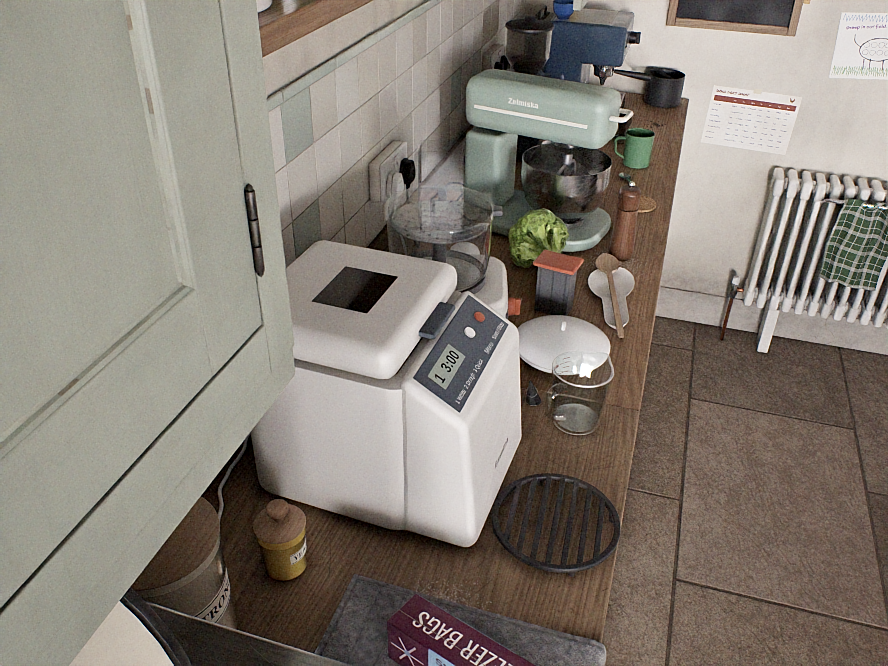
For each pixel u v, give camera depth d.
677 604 2.077
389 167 1.611
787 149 2.762
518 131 1.738
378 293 1.029
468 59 2.171
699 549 2.233
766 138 2.762
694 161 2.889
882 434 2.649
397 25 1.593
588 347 1.374
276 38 0.735
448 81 2.019
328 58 1.346
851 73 2.567
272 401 0.617
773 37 2.587
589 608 0.988
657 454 2.564
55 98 0.354
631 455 1.225
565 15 2.376
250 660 0.607
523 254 1.659
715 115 2.775
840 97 2.619
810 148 2.735
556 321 1.430
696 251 3.073
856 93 2.597
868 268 2.665
